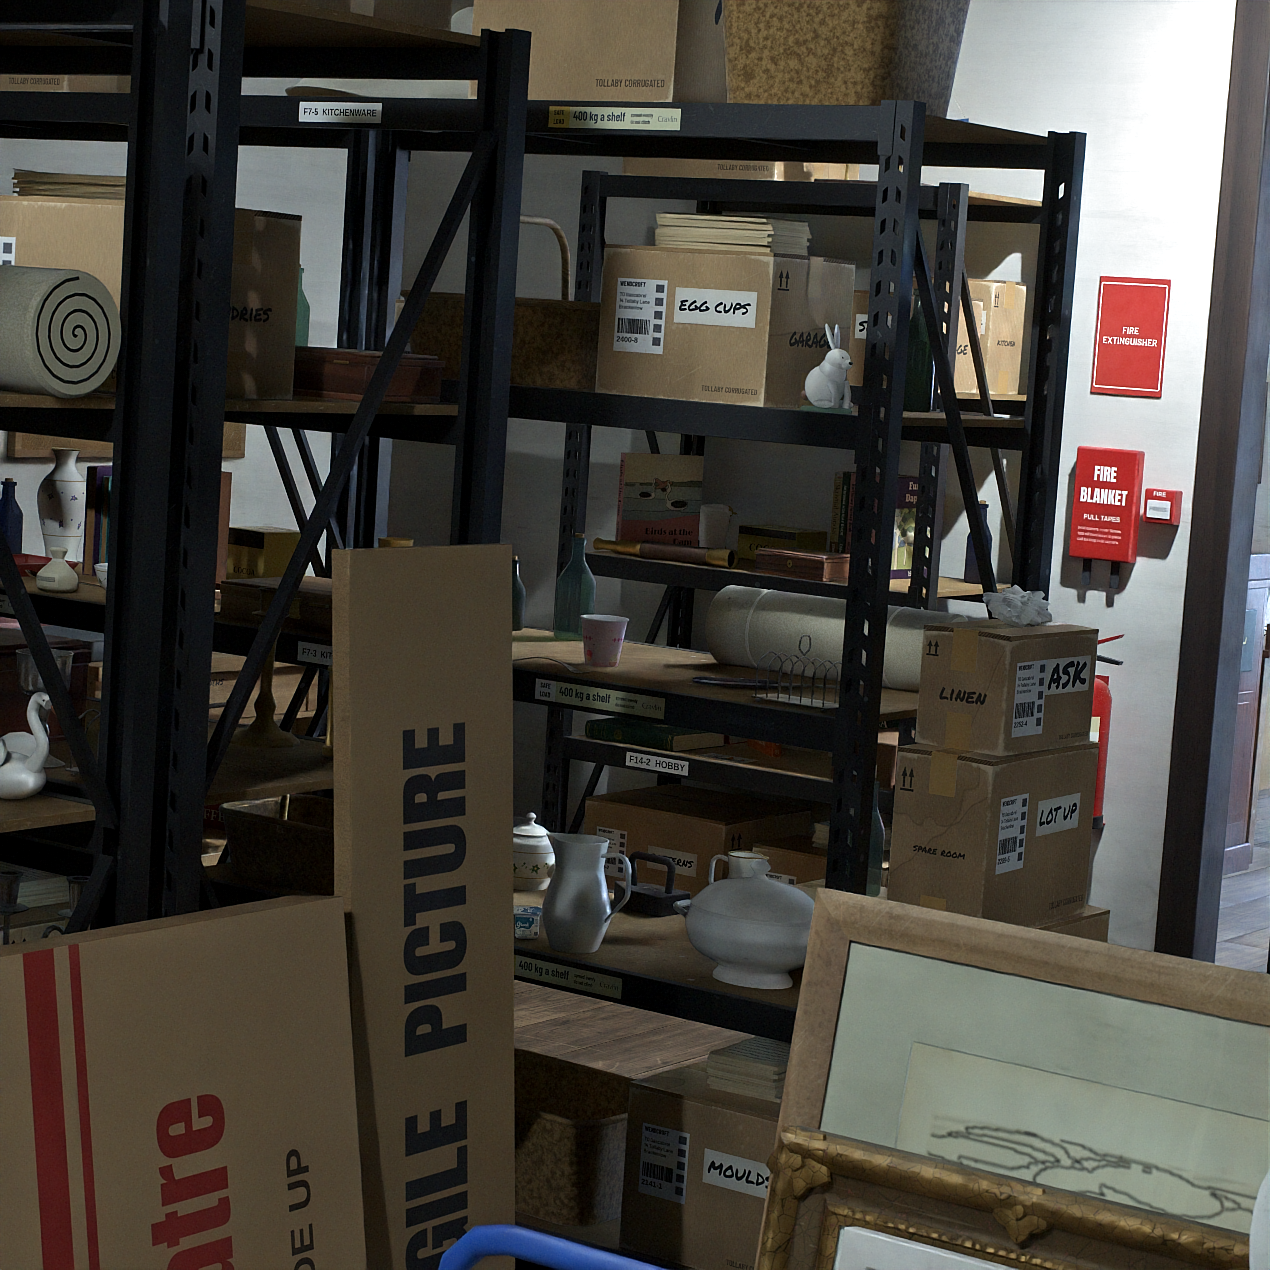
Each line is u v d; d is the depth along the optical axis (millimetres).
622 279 5212
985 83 7956
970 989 2692
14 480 7610
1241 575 7677
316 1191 3766
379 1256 3945
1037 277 5335
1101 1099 2609
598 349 5247
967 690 4985
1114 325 7766
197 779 3715
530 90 5335
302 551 3861
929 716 5031
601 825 8109
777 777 7706
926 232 8082
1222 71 7563
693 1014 5164
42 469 7683
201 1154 3604
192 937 3607
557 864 5387
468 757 4062
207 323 3636
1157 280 7689
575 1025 7390
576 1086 5773
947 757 4938
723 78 5262
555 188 8798
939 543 7430
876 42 4930
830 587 7585
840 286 5269
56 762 3948
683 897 5800
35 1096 3394
